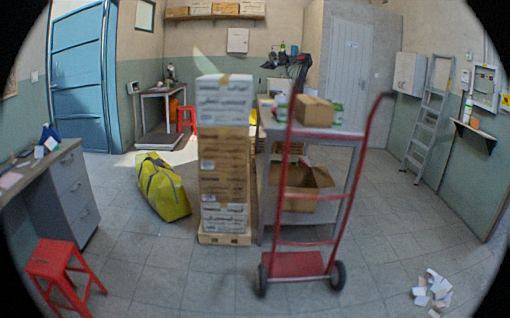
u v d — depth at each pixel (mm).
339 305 1134
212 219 1500
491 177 1415
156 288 1167
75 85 2378
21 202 990
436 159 2364
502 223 1610
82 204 1277
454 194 1990
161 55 3901
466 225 1705
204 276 1313
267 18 3794
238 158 1328
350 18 2762
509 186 1148
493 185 1378
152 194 1704
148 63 3376
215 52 4038
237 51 3919
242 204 1462
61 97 2477
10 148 897
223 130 1258
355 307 1107
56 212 1061
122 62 2517
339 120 1352
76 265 1147
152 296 1108
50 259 684
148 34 3128
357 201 2175
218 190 1411
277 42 4003
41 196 1010
